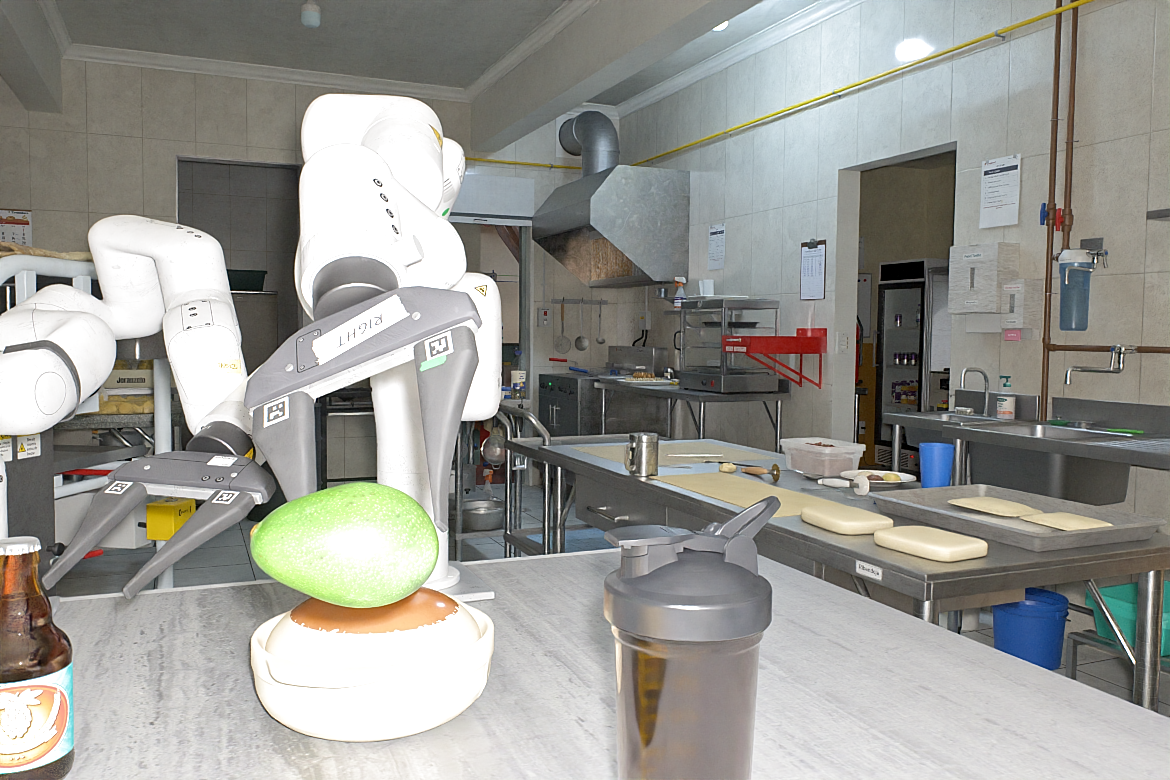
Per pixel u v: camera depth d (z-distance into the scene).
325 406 6.295
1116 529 1.520
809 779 0.740
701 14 4.036
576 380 6.571
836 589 1.294
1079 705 0.895
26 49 4.672
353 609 0.818
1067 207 3.721
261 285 8.582
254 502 0.875
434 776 0.739
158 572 0.795
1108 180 3.591
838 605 1.218
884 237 8.720
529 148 7.302
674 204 6.506
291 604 1.198
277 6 5.263
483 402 1.231
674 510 2.048
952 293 4.158
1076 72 3.713
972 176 4.208
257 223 9.002
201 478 0.891
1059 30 3.749
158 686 0.919
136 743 0.792
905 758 0.779
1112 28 3.567
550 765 0.760
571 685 0.933
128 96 6.183
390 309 0.632
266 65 6.441
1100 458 2.968
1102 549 1.510
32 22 4.874
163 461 0.922
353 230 0.659
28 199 5.991
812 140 5.272
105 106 6.134
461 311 0.612
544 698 0.899
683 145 6.545
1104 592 3.152
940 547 1.416
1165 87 3.378
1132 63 3.494
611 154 6.904
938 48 4.387
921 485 2.046
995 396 4.080
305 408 0.616
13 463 1.769
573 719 0.851
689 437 6.600
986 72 4.128
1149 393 3.449
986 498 1.820
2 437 1.740
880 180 8.666
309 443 0.601
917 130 4.519
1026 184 3.939
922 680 0.956
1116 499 3.323
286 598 1.224
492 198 7.174
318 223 0.670
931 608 1.390
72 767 0.748
